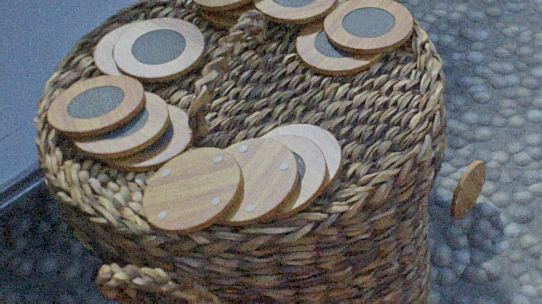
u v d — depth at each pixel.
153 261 1.050
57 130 1.112
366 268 1.159
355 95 1.164
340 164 1.061
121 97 1.141
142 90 1.143
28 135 1.568
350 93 1.160
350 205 1.047
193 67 1.190
